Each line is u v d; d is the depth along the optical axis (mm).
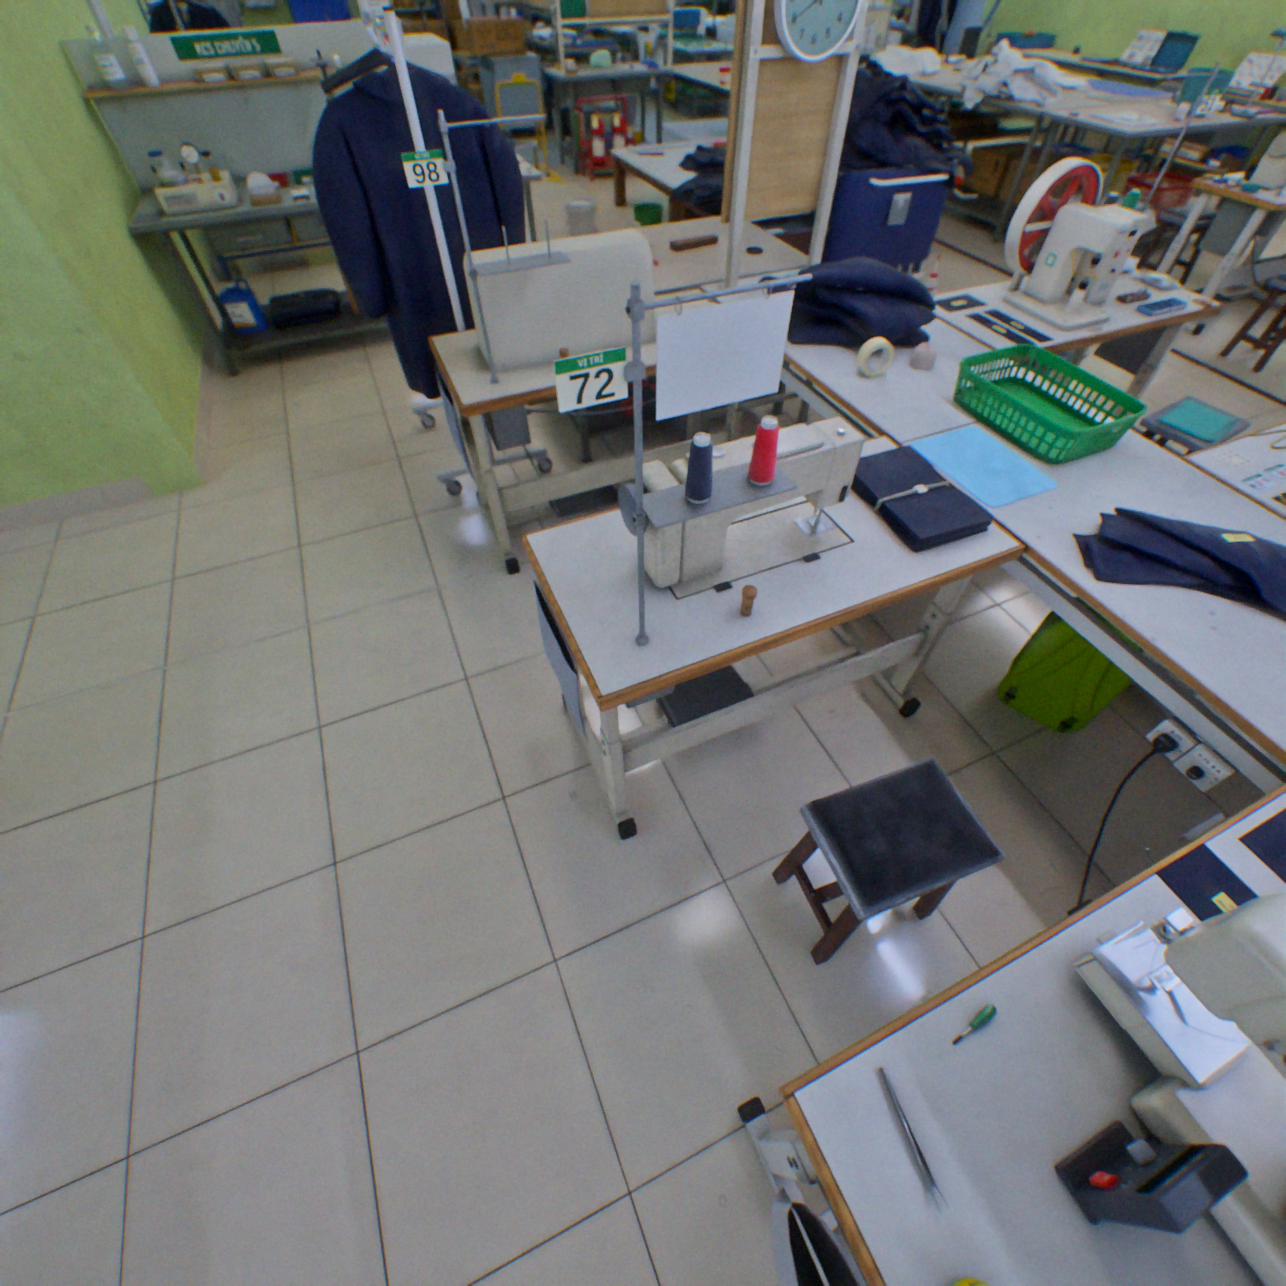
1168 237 4831
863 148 3573
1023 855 1734
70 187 2432
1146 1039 775
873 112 3479
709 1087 1390
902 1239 692
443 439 3120
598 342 2101
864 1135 753
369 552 2566
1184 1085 735
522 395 1939
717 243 2837
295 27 3091
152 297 2985
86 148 2743
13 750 1953
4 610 2354
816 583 1383
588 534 1492
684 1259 1206
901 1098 777
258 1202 1257
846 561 1430
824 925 1481
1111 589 1371
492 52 6994
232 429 3191
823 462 1292
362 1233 1228
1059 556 1442
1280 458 1711
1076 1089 782
